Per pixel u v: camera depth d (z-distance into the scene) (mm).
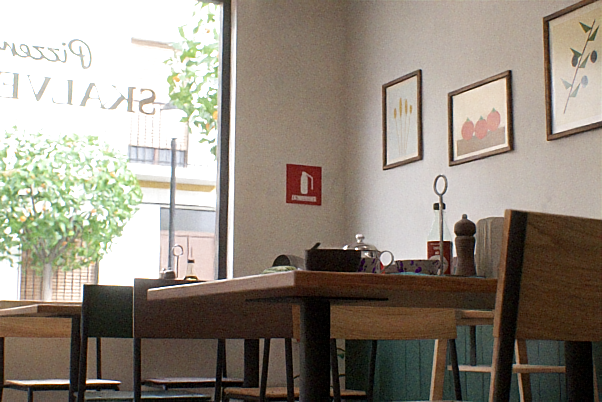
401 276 1685
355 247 2106
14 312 3679
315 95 5272
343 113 5338
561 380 3656
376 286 1658
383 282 1666
